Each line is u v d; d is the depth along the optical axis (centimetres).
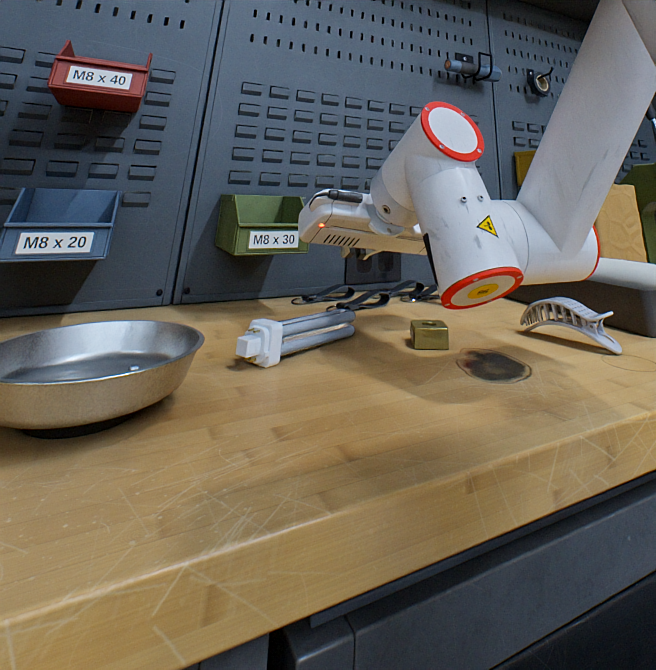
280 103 82.4
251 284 70.7
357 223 55.1
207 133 74.5
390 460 27.4
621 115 40.9
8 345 34.0
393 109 93.5
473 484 26.5
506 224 42.4
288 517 22.2
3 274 57.2
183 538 20.7
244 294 69.8
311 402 35.0
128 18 74.1
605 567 30.3
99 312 60.2
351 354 46.3
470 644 24.9
